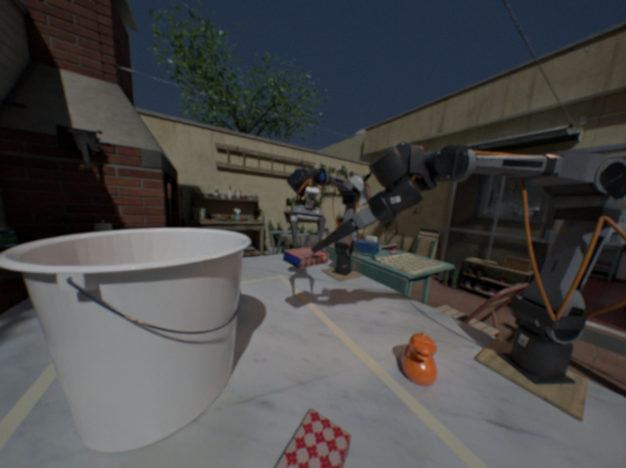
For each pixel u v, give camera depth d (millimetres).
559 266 382
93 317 203
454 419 316
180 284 234
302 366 400
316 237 4316
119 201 1374
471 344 500
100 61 1509
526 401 355
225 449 260
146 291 215
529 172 341
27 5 1303
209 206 3416
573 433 306
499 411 333
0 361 368
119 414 236
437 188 3764
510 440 291
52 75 1362
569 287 368
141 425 248
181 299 239
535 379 389
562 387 379
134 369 228
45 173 1184
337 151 6412
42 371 353
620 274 4073
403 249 4431
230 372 362
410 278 1484
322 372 388
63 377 226
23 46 1293
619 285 3899
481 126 3156
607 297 3231
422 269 1655
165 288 225
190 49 4048
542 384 383
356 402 333
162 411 256
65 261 287
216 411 305
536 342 392
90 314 202
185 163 3137
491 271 3057
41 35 1351
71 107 1308
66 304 197
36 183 1172
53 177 1202
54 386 328
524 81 2648
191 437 270
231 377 365
